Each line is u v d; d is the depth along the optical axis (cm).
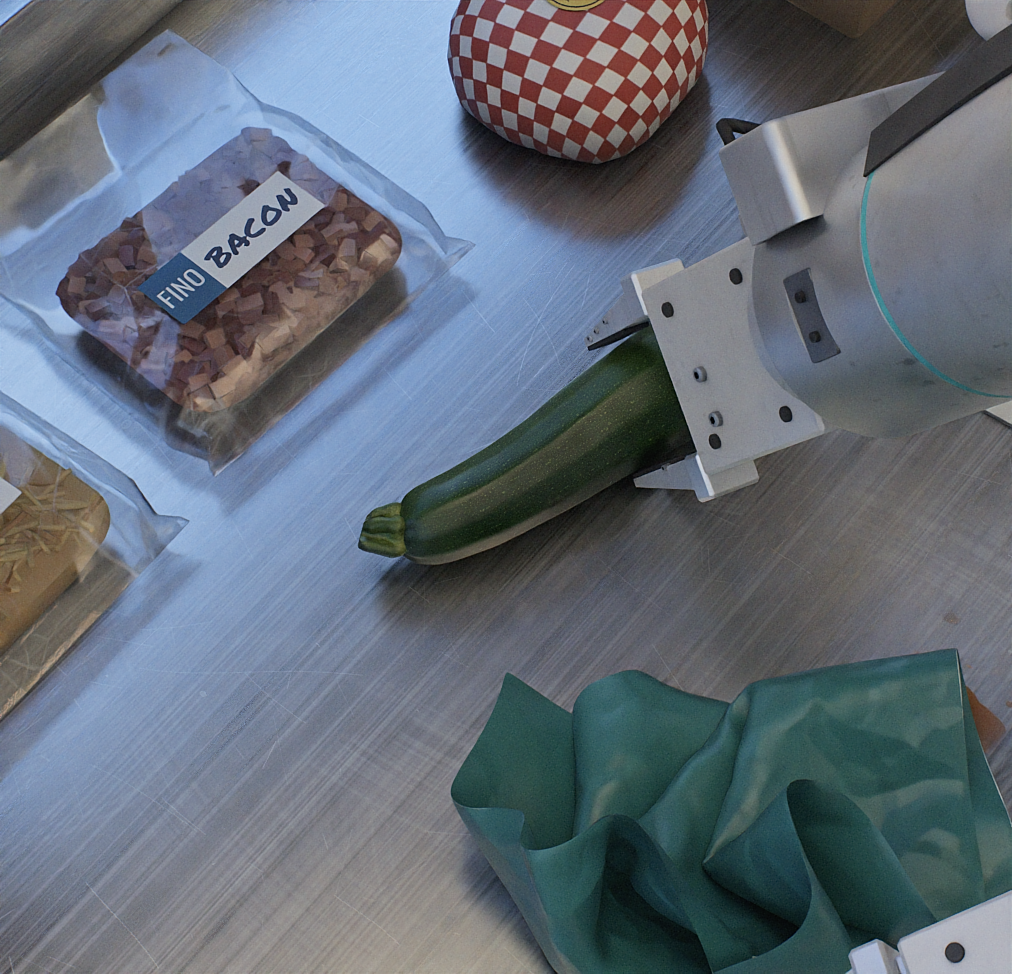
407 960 93.9
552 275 112.7
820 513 104.8
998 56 78.3
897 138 81.6
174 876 96.3
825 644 101.2
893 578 102.9
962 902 92.7
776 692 95.7
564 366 109.7
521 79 113.1
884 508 104.9
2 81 115.2
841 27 120.2
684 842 92.7
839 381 85.2
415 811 97.5
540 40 113.0
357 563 104.2
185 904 95.6
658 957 90.8
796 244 85.3
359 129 118.2
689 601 102.6
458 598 103.0
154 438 108.3
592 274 112.7
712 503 105.3
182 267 109.4
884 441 106.8
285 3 123.2
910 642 101.1
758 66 119.7
